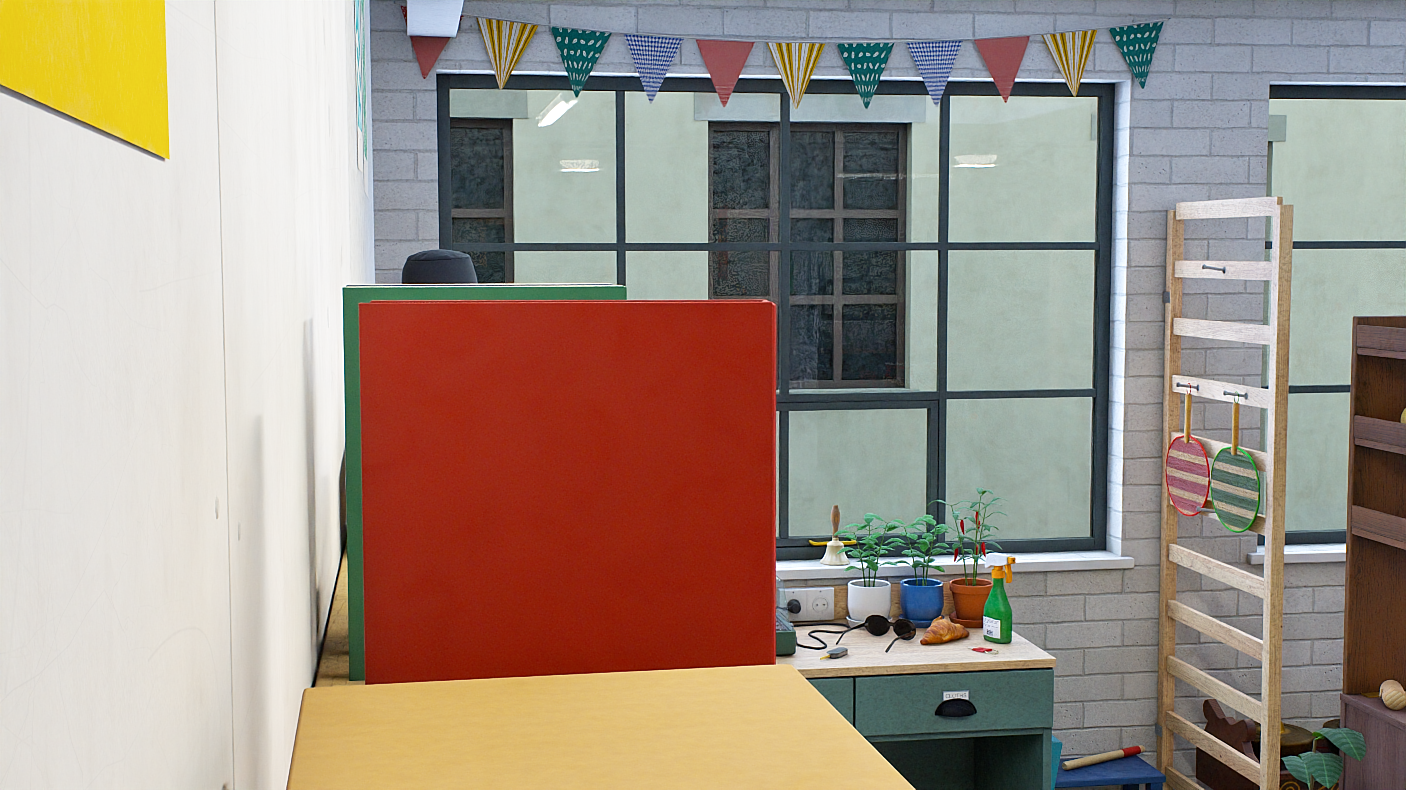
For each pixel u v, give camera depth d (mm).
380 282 4306
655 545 622
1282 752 4471
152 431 366
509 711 480
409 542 618
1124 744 4749
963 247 4665
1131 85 4599
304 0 951
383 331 611
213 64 495
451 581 620
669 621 624
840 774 422
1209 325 4416
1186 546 4733
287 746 738
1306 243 4833
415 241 4313
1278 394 4072
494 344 613
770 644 626
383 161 4284
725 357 617
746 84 4523
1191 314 4680
